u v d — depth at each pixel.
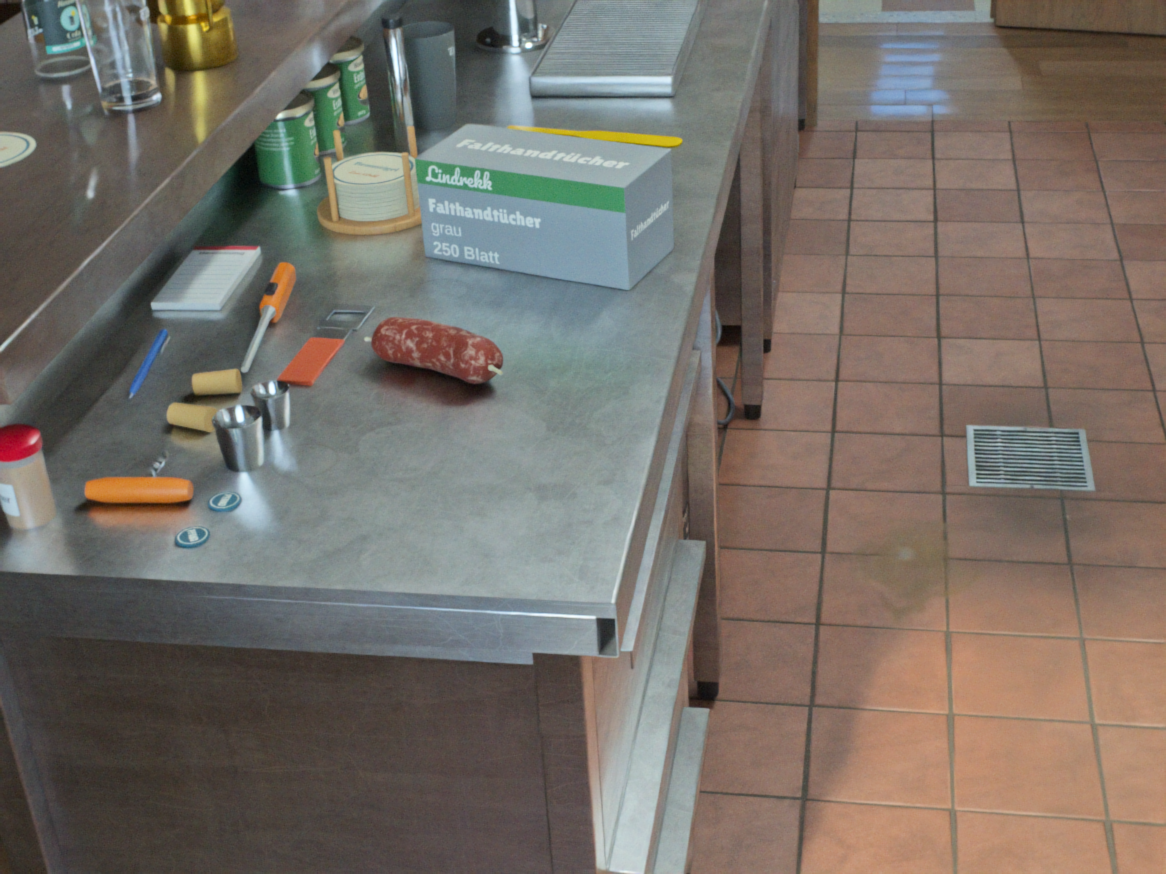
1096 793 2.369
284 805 1.495
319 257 1.889
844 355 3.536
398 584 1.330
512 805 1.450
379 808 1.478
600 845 1.455
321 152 2.166
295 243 1.927
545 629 1.316
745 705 2.577
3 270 1.406
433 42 2.563
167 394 1.627
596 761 1.417
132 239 1.495
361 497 1.445
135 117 1.724
